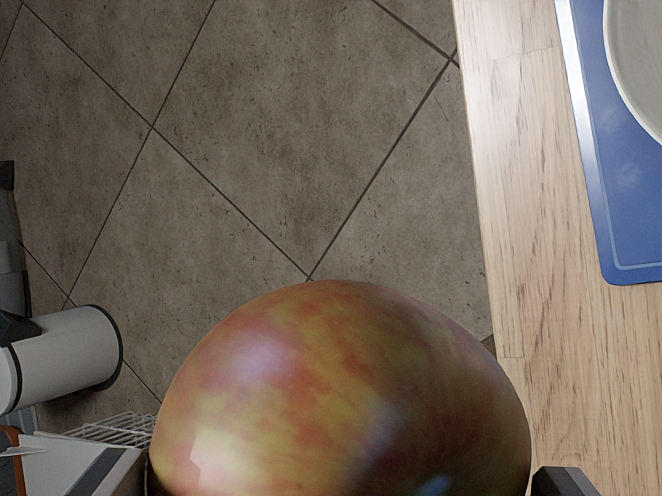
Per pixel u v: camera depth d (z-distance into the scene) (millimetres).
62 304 1844
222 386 144
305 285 163
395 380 139
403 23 1335
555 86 458
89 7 1694
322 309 151
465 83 485
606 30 372
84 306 1785
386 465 134
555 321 474
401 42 1339
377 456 134
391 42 1348
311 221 1471
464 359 151
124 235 1718
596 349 463
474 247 1314
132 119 1668
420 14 1316
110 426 1809
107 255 1751
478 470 146
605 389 463
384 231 1396
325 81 1422
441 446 141
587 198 456
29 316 1892
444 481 146
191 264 1631
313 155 1452
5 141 1881
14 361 1541
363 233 1418
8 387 1532
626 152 437
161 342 1698
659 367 447
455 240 1330
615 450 464
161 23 1598
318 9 1413
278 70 1470
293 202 1486
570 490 148
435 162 1332
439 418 140
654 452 453
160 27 1601
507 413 152
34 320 1653
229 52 1522
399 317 152
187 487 141
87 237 1777
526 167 472
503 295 488
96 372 1714
